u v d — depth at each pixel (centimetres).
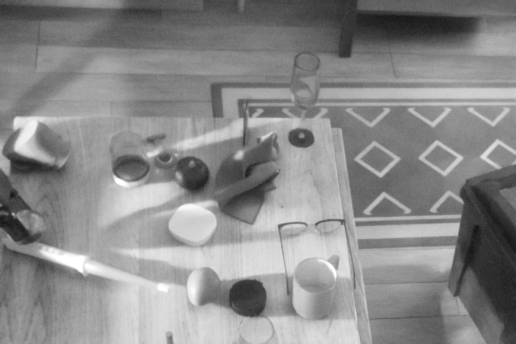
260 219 179.2
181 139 186.7
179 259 171.3
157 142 184.5
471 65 321.3
